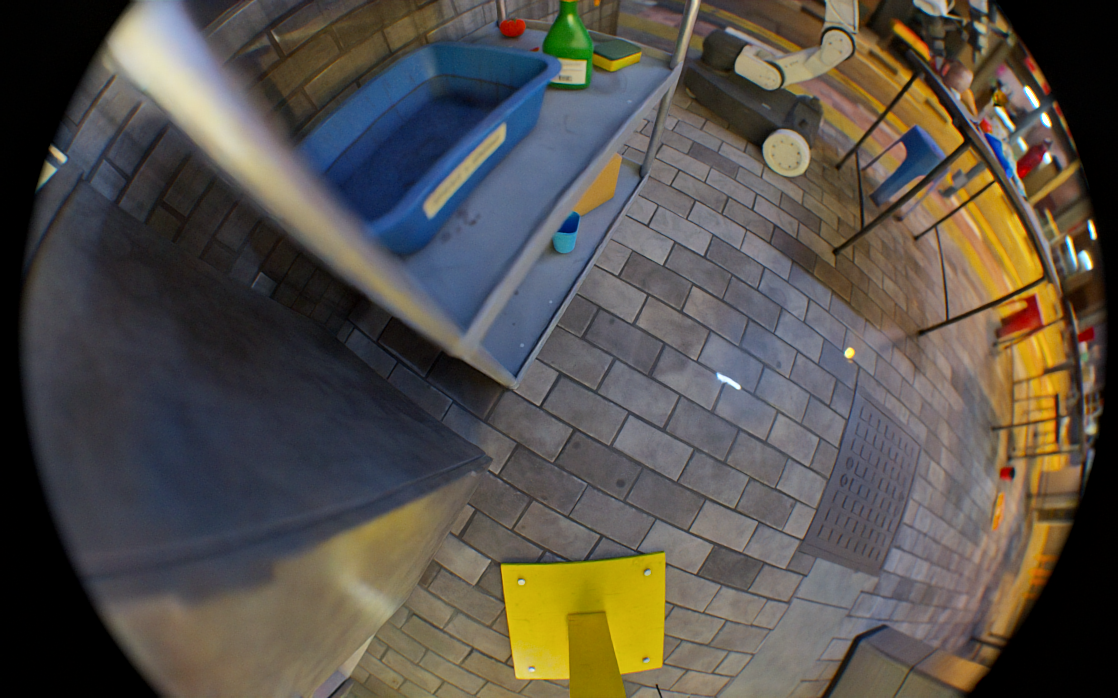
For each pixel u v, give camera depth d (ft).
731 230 3.091
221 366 0.612
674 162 3.356
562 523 2.328
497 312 1.111
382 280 0.507
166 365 0.375
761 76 2.804
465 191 1.157
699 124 3.602
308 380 1.102
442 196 1.022
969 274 3.147
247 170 0.197
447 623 2.017
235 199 1.190
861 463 2.361
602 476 2.436
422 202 0.930
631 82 1.481
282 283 1.874
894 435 2.404
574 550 2.260
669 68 1.556
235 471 0.379
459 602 2.090
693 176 3.308
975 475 2.020
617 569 2.166
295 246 1.845
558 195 1.220
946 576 1.558
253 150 0.188
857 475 2.327
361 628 0.897
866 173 3.601
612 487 2.410
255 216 1.395
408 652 1.865
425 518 1.093
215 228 1.137
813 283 2.934
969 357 2.641
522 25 1.585
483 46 1.119
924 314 2.860
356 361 2.064
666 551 2.240
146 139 0.428
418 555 1.323
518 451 2.498
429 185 0.848
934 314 2.851
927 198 3.657
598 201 2.475
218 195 1.058
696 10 1.106
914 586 1.689
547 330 2.183
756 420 2.543
